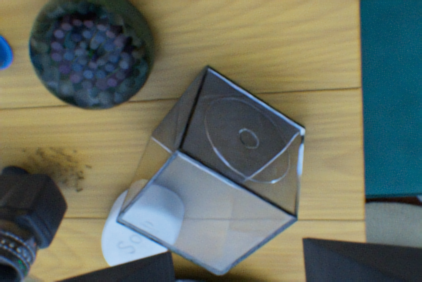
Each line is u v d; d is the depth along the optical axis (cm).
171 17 29.4
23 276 34.7
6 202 36.5
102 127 36.3
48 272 51.5
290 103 31.9
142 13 29.6
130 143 36.9
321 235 39.8
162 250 40.7
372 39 51.7
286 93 31.5
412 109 56.4
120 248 41.1
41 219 36.5
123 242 40.7
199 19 29.1
